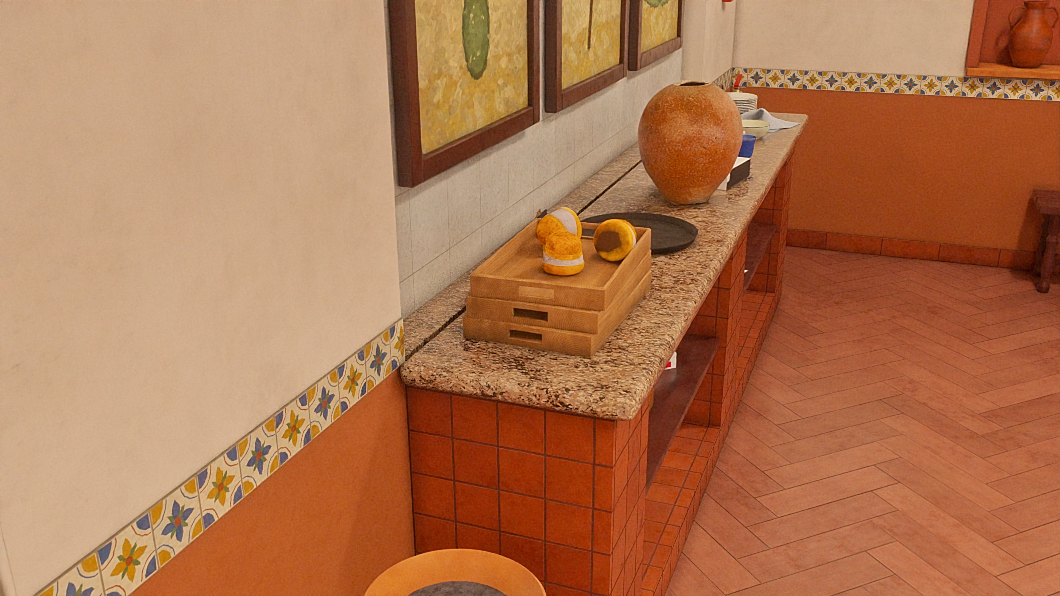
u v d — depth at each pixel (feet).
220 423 4.924
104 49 3.918
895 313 15.407
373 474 6.555
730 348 11.162
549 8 9.398
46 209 3.745
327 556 6.107
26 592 3.883
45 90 3.673
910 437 11.711
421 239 7.546
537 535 6.884
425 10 6.993
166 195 4.356
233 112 4.722
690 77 15.501
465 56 7.718
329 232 5.668
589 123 11.253
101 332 4.090
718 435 11.110
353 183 5.853
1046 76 16.027
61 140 3.772
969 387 12.949
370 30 5.822
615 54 11.646
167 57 4.256
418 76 6.894
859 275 17.069
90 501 4.149
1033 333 14.619
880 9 16.725
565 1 9.758
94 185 3.956
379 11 5.893
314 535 5.926
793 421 12.109
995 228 17.244
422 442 6.973
